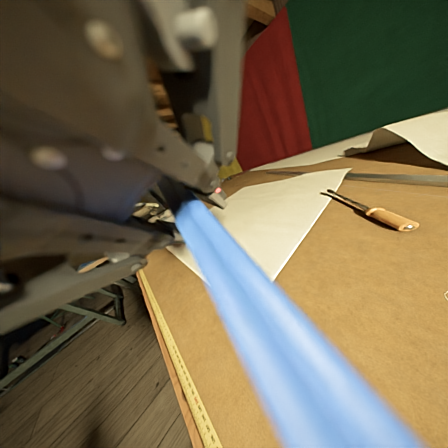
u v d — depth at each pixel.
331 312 0.208
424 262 0.217
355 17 1.282
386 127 0.549
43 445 0.712
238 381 0.182
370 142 0.678
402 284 0.204
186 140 0.062
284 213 0.527
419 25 1.158
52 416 0.812
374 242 0.279
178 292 0.376
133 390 0.768
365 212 0.340
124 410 0.707
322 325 0.199
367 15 1.247
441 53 1.190
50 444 0.704
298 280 0.272
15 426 0.844
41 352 0.931
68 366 1.072
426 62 1.254
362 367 0.154
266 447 0.135
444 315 0.163
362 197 0.425
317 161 1.005
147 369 0.833
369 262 0.249
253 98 2.216
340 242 0.312
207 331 0.255
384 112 1.595
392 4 1.157
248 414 0.156
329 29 1.401
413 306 0.180
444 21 1.097
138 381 0.796
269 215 0.560
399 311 0.181
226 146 0.056
